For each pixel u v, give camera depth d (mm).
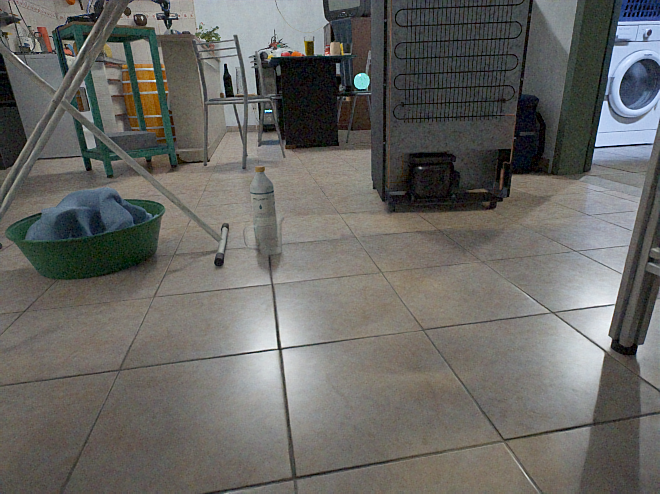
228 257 1334
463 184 1843
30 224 1349
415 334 883
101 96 4159
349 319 950
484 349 824
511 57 1511
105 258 1207
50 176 2856
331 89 3637
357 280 1140
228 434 643
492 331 883
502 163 1750
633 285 749
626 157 2745
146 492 554
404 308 987
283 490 550
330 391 726
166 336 910
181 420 674
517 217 1617
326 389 731
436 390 719
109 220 1216
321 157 3215
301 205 1901
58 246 1138
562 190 1986
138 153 2804
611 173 2303
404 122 1573
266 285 1135
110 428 663
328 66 3567
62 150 3689
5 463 607
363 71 4908
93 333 933
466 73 1530
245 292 1097
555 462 575
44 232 1186
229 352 846
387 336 880
